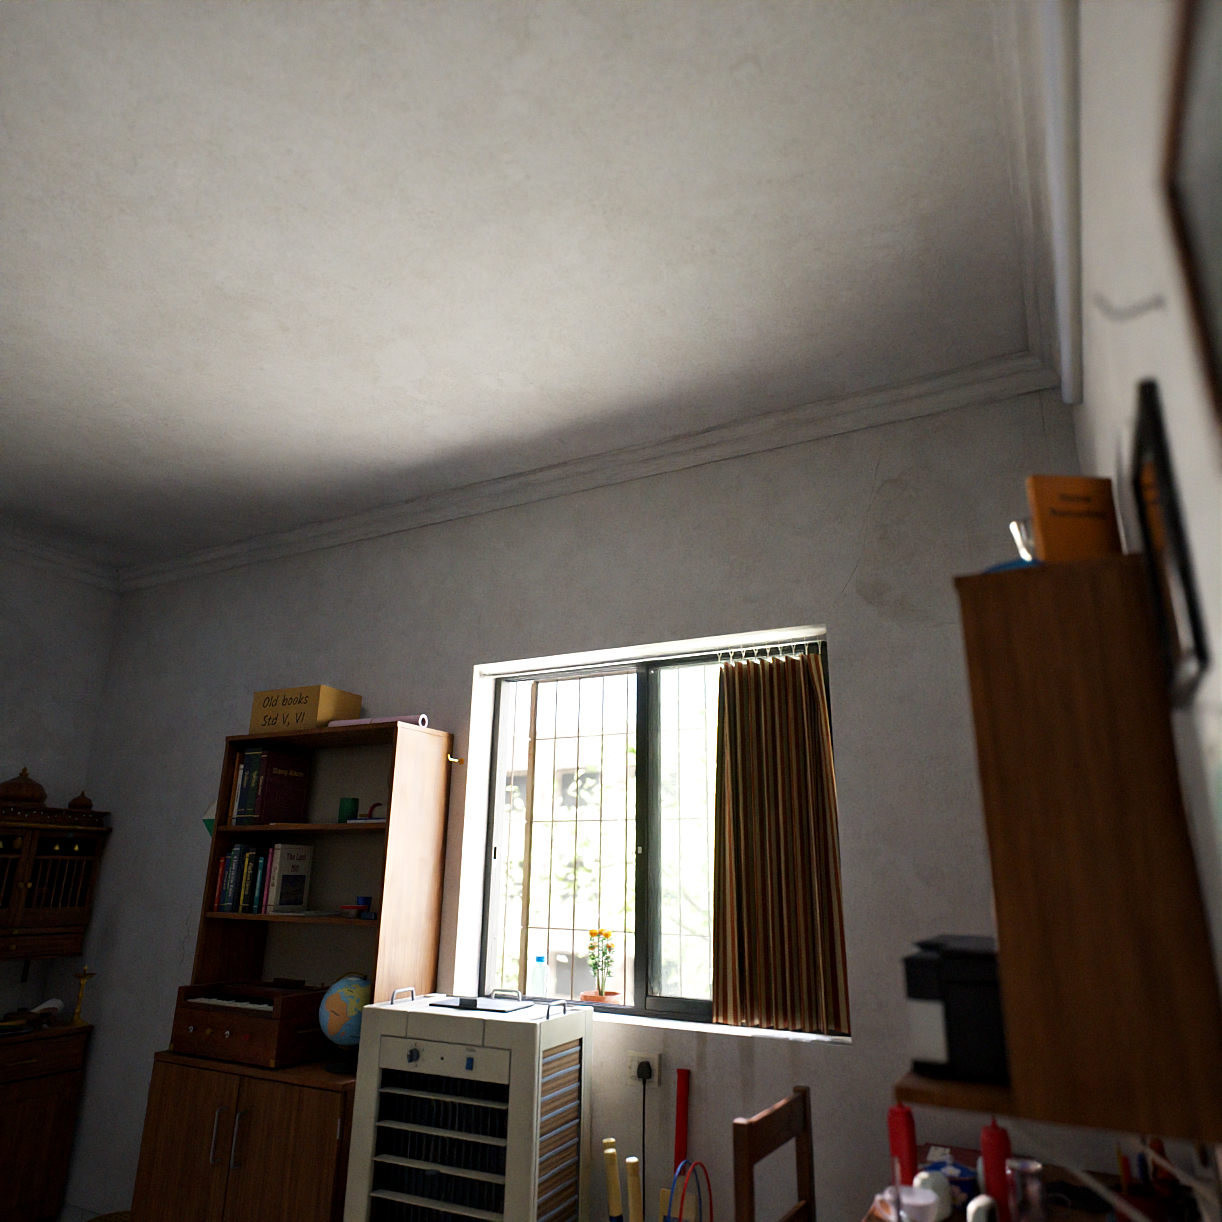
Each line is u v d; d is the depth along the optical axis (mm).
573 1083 2347
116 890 3771
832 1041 2288
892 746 2376
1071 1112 1037
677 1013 2596
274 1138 2527
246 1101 2613
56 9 1498
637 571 2927
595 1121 2490
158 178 1860
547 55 1567
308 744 3292
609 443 2965
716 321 2307
